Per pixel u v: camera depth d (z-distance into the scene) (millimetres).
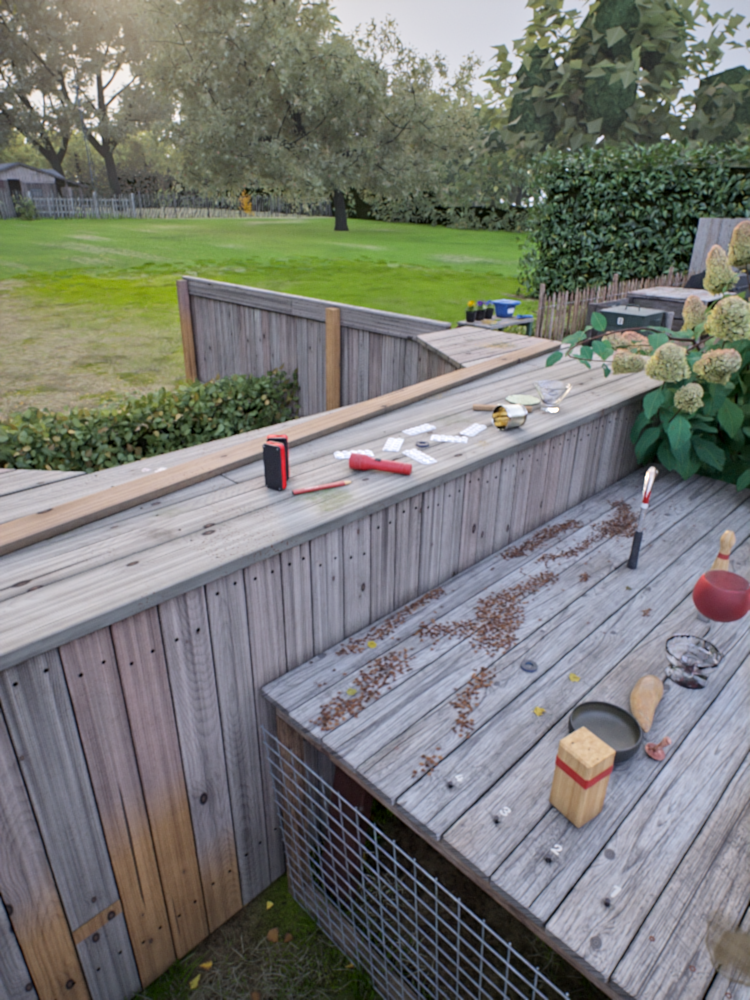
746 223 3108
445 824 1150
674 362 2191
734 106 29914
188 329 5308
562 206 11488
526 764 1275
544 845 1114
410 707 1416
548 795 1209
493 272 16223
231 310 4934
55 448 3602
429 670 1529
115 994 1455
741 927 993
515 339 3378
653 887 1048
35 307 10063
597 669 1539
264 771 1585
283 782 1570
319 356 4427
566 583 1889
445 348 3146
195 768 1411
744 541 2170
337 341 4199
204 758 1421
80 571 1222
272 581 1400
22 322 8980
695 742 1333
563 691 1468
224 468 1665
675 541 2133
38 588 1170
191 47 23147
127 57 37955
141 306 10259
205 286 5028
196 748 1394
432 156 31972
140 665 1220
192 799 1435
